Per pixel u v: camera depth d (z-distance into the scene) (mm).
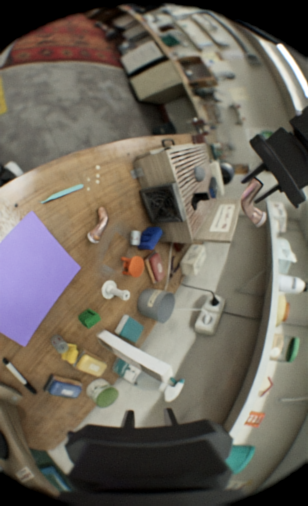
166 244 649
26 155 774
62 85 712
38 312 275
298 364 293
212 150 1533
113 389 385
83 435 55
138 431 68
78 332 368
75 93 855
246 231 976
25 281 253
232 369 411
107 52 780
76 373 358
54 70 538
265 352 254
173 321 665
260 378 215
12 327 226
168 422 90
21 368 235
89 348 396
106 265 426
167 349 568
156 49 707
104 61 850
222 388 373
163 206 475
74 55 537
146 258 539
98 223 353
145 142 483
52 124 839
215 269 819
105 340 389
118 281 466
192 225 529
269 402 255
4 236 218
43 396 265
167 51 709
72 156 300
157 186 439
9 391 182
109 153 379
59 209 305
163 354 556
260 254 768
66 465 165
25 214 247
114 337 397
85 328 385
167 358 537
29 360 255
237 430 145
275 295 348
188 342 562
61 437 267
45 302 289
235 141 1688
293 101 538
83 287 375
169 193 555
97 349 419
